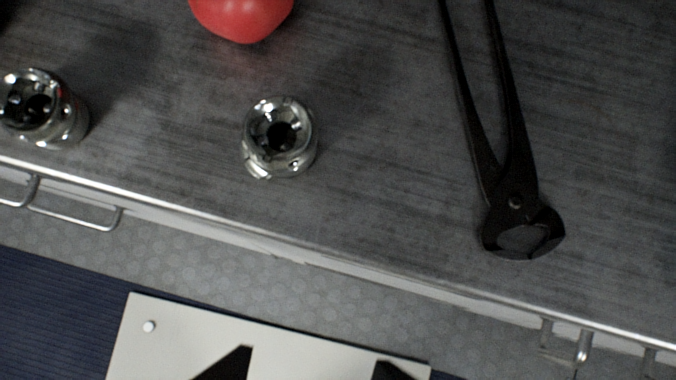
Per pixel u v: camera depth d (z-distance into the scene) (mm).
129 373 1316
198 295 1349
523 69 473
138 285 1351
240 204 464
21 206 714
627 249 454
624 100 468
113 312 1345
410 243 458
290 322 1339
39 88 432
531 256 442
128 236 1368
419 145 467
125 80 477
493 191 454
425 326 1333
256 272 1353
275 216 462
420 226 459
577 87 470
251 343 1320
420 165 465
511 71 461
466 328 1331
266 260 1356
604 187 460
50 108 426
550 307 450
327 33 479
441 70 474
